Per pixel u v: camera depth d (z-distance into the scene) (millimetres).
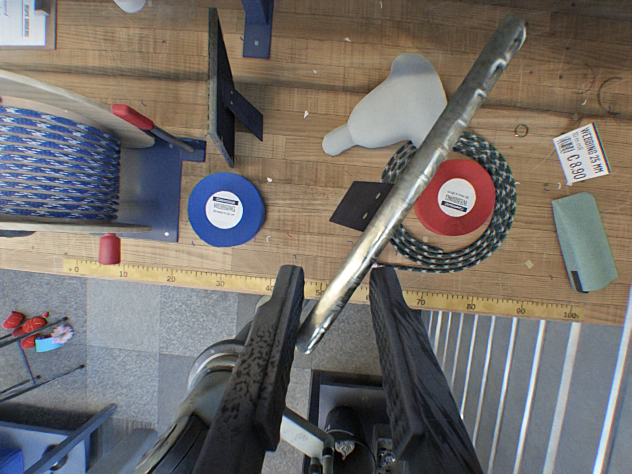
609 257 394
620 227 406
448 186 382
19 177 237
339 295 89
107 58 402
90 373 1401
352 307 1342
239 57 399
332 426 1124
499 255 414
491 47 76
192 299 1356
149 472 223
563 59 389
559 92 393
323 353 1364
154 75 403
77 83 406
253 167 411
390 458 1254
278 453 1414
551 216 407
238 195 390
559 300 417
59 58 404
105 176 306
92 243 426
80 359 1396
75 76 406
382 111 333
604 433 446
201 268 425
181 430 254
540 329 605
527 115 396
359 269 87
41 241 428
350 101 400
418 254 409
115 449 1260
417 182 82
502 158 395
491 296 419
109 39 400
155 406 1408
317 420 1016
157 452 235
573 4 382
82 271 428
